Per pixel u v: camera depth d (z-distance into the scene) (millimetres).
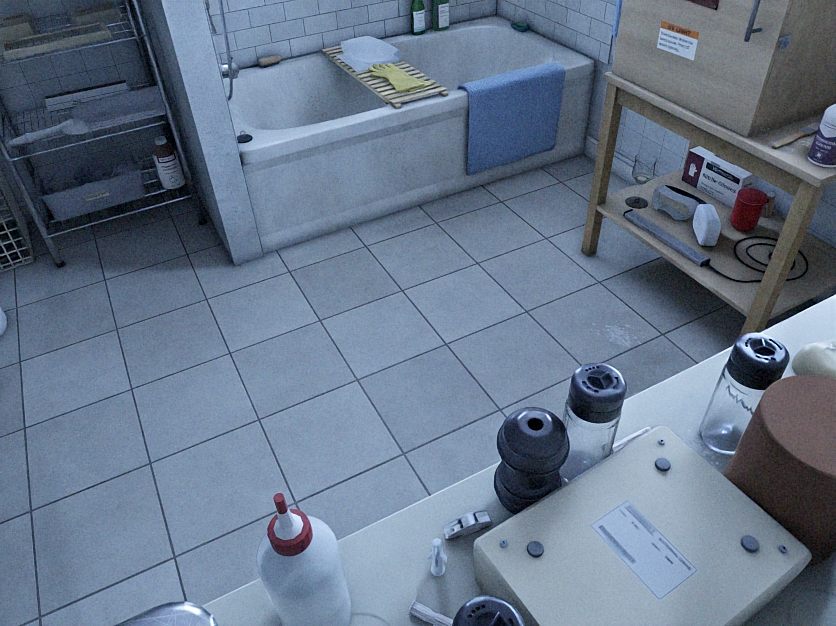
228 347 2025
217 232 2520
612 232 2419
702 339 1971
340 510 1572
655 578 443
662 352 1936
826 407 472
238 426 1782
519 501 524
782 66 1467
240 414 1815
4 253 2342
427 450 1698
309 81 2781
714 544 461
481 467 1652
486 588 484
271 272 2310
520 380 1873
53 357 2018
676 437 534
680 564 450
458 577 512
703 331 1998
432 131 2449
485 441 1713
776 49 1421
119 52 2448
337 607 454
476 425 1755
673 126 1762
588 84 2683
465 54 3039
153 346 2040
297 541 402
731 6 1475
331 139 2251
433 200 2637
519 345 1982
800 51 1466
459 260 2322
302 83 2770
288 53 2758
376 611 494
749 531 467
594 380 504
